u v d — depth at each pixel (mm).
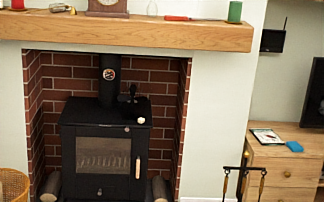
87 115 2116
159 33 1785
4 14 1722
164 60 2350
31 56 2079
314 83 2234
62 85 2375
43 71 2339
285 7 2302
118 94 2229
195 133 2165
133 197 2204
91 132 2048
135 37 1786
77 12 1845
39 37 1765
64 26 1753
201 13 1931
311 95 2260
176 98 2441
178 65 2366
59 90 2386
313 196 2260
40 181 2436
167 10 1918
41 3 1878
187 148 2196
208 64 2027
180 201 2304
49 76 2351
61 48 1960
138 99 2064
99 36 1776
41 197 2318
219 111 2124
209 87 2072
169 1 1903
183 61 2205
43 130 2455
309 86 2241
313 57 2421
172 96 2435
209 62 2023
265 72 2440
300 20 2334
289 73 2450
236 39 1812
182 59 2253
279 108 2533
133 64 2350
